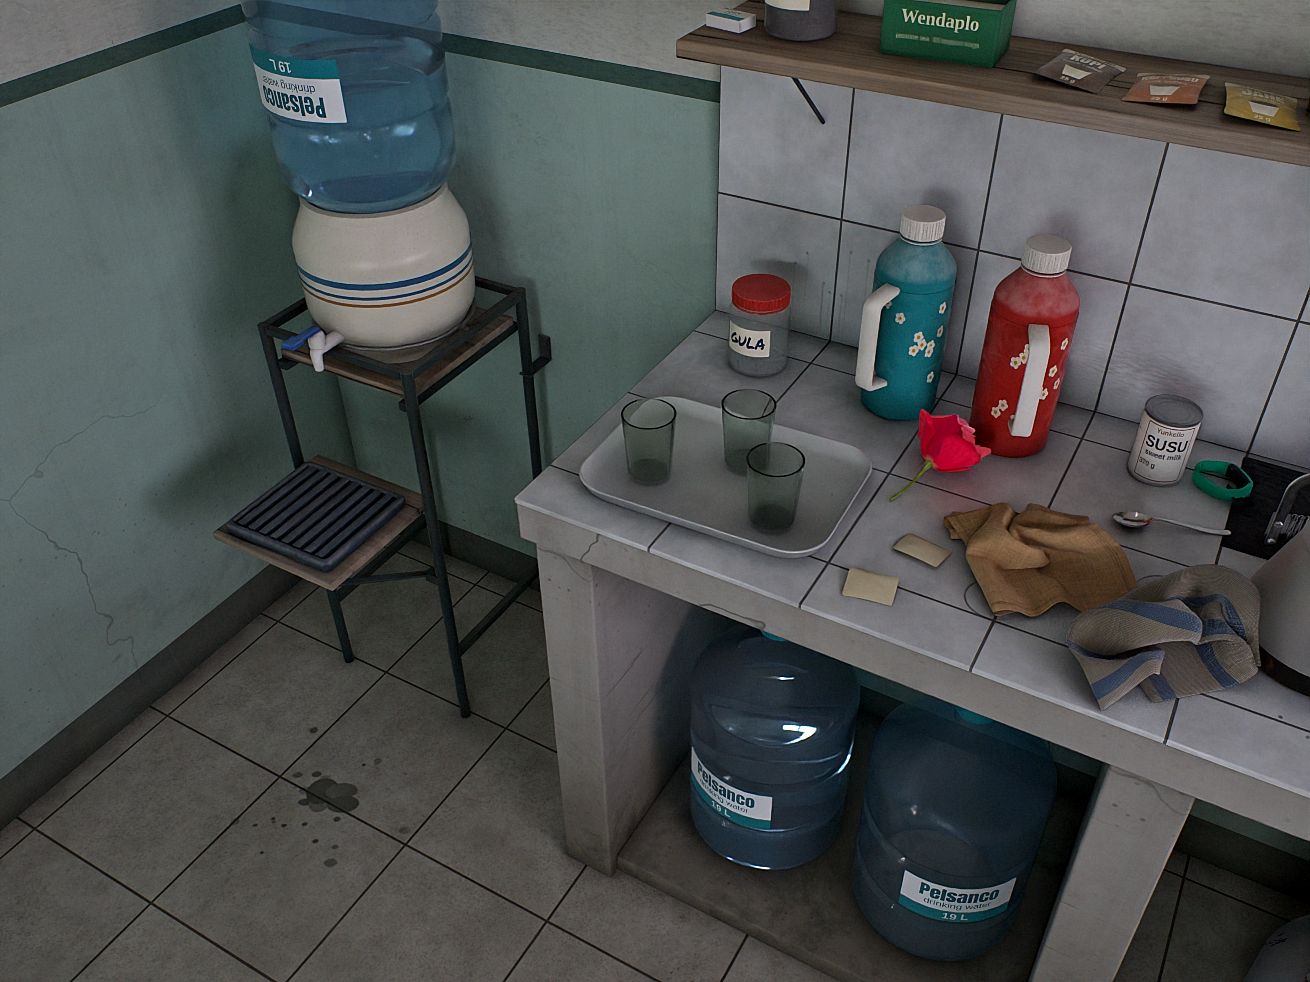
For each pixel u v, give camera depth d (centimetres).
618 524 141.6
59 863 198.7
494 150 189.7
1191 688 119.5
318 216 171.6
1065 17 135.1
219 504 226.6
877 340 152.9
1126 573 132.7
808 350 173.7
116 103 180.9
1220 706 117.8
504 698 227.5
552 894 193.2
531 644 239.1
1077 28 135.1
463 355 189.2
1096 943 141.8
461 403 229.7
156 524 214.1
